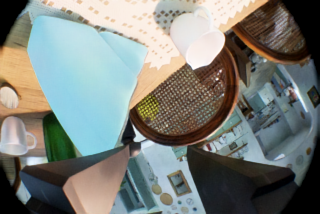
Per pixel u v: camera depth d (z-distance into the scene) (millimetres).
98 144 113
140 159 4987
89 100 110
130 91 152
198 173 86
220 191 59
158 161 4571
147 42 260
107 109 115
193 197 3738
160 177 4459
